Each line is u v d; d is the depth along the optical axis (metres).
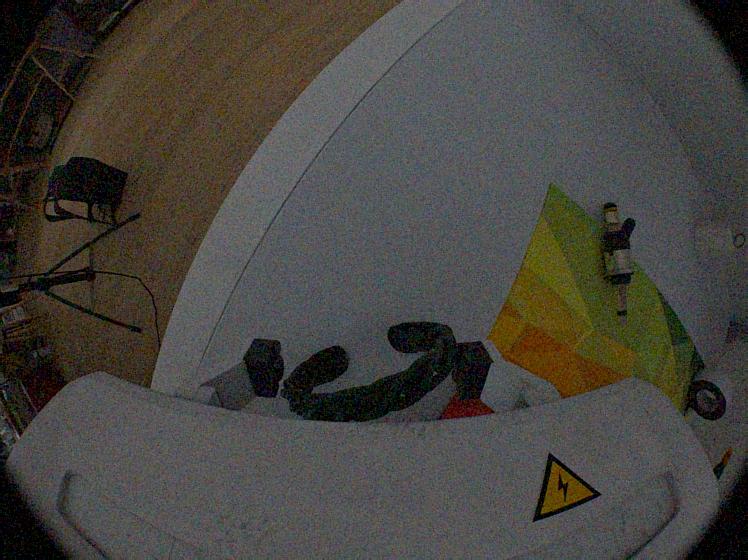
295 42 0.927
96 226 0.957
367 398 0.079
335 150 0.122
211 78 0.923
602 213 0.131
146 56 0.853
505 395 0.085
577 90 0.122
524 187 0.128
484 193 0.127
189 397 0.064
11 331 0.594
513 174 0.127
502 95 0.122
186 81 0.912
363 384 0.134
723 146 0.066
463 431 0.053
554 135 0.125
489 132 0.124
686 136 0.114
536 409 0.057
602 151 0.127
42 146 0.743
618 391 0.055
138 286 1.008
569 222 0.128
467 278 0.131
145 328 1.029
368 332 0.132
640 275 0.135
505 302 0.132
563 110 0.124
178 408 0.051
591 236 0.130
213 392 0.068
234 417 0.054
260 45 0.917
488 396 0.092
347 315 0.130
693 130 0.099
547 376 0.137
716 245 0.105
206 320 0.131
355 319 0.131
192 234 1.001
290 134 0.123
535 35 0.117
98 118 0.873
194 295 0.129
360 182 0.124
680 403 0.161
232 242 0.127
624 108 0.124
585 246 0.130
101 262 0.980
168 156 0.955
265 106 0.960
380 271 0.129
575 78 0.121
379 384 0.080
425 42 0.117
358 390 0.081
